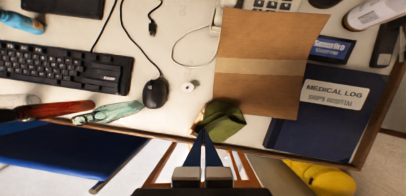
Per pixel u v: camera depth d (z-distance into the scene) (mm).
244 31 195
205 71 250
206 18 238
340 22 225
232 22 182
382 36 217
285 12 175
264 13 177
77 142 293
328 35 229
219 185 74
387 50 219
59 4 240
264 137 259
